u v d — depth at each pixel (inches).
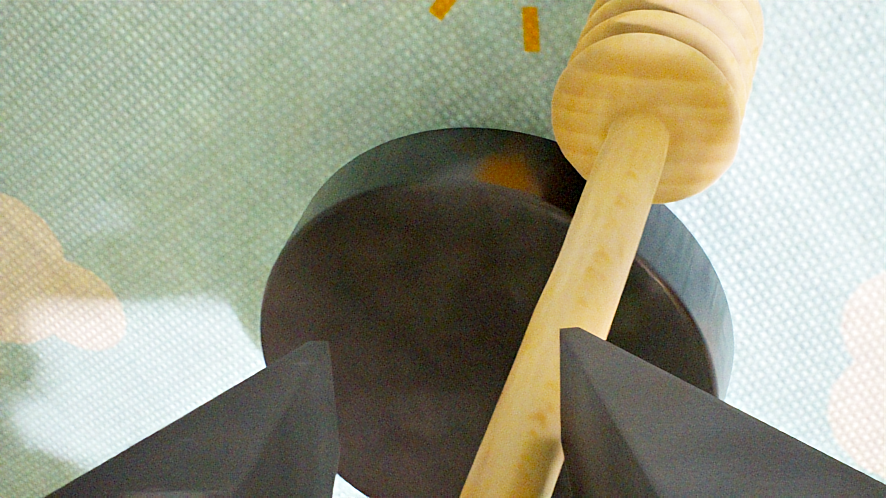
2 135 8.69
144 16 7.90
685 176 6.29
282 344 7.60
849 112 7.04
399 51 7.57
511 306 7.03
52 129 8.54
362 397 7.66
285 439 3.93
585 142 6.34
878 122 7.02
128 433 9.89
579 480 4.36
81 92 8.32
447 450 7.70
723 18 6.39
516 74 7.45
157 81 8.12
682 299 6.78
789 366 7.98
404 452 7.80
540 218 6.70
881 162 7.14
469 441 7.62
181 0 7.78
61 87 8.34
